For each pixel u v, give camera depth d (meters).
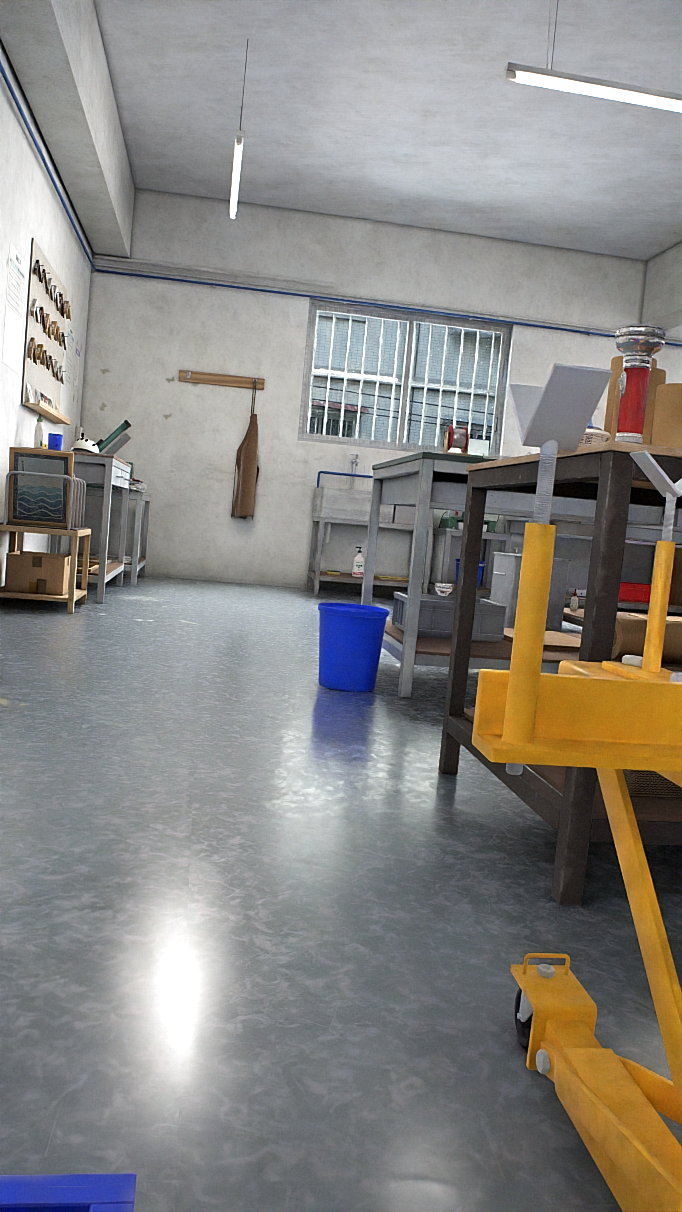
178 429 7.471
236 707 2.759
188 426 7.480
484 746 0.490
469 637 2.183
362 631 3.164
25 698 2.618
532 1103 0.940
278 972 1.172
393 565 7.849
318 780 2.063
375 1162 0.831
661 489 0.825
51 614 4.533
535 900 1.482
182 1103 0.891
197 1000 1.086
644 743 0.518
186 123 5.908
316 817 1.804
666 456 1.418
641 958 1.301
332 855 1.606
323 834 1.710
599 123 5.372
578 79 3.748
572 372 0.441
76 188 5.701
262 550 7.673
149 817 1.715
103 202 5.933
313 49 4.819
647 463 0.809
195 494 7.545
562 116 5.330
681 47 4.447
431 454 3.082
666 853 1.768
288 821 1.765
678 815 1.487
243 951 1.221
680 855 1.762
